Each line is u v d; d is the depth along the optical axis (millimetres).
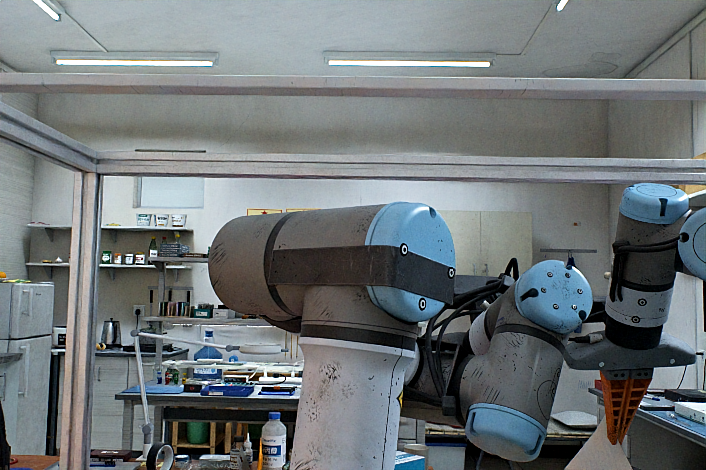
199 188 5866
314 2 4086
